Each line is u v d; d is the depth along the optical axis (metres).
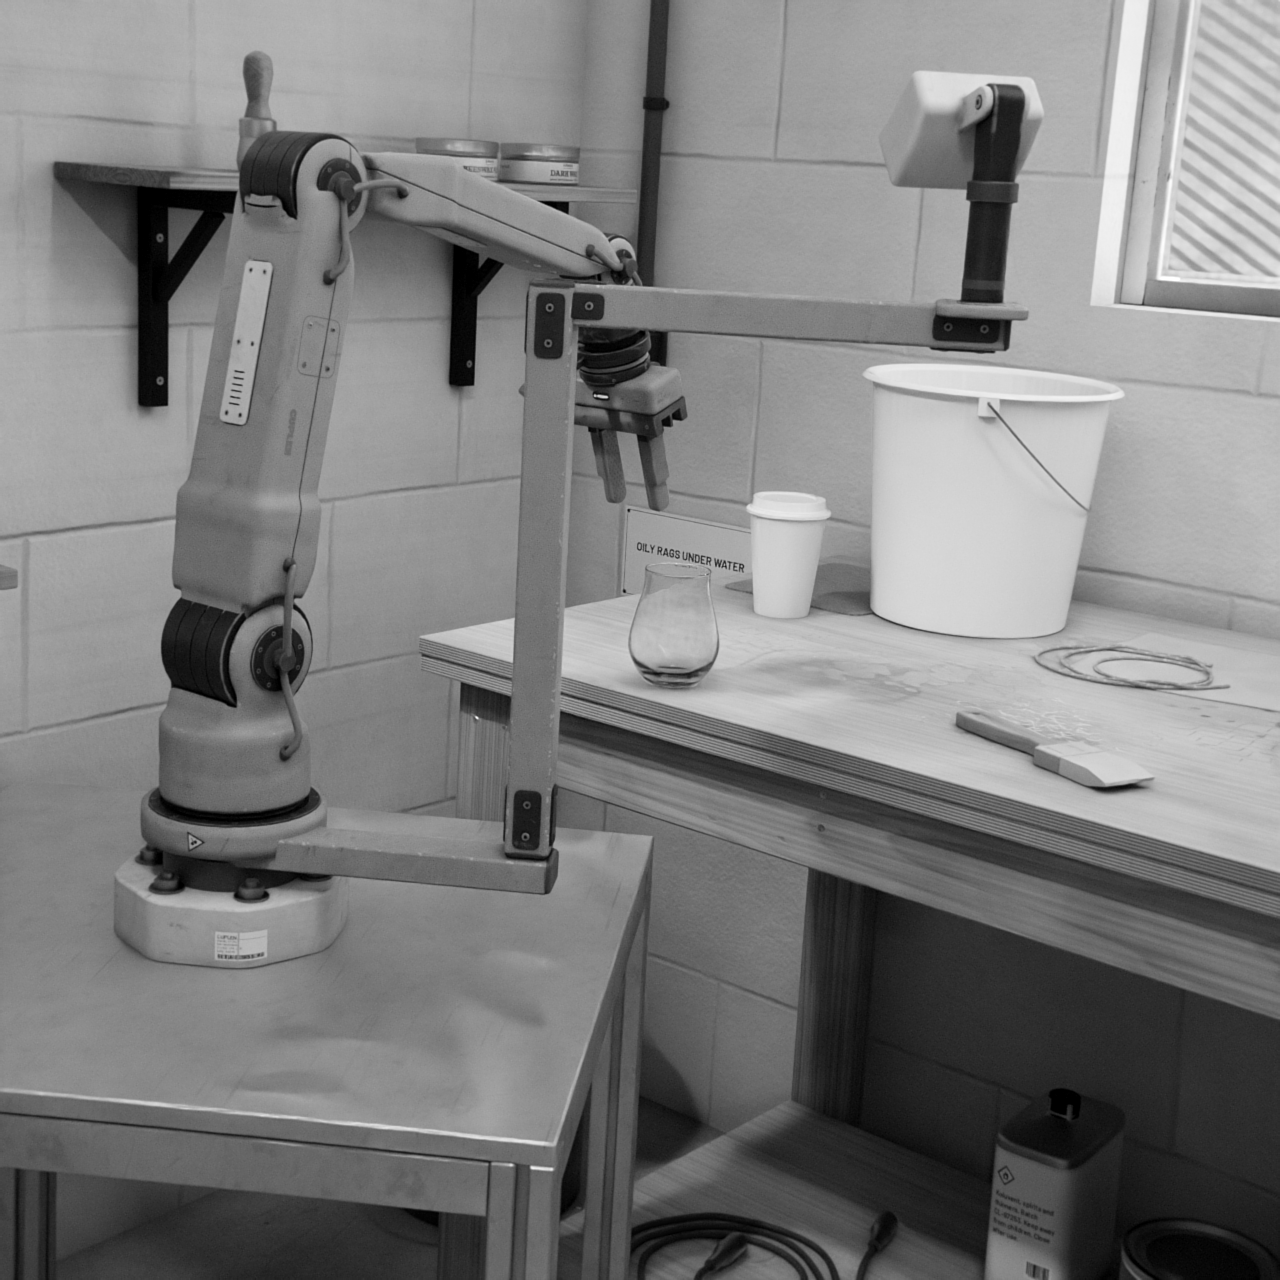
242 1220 2.600
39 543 2.284
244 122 2.236
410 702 2.778
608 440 1.844
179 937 1.480
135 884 1.510
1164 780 1.697
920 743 1.765
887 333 1.375
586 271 1.697
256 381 1.464
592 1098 1.834
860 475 2.603
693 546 2.793
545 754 1.457
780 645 2.096
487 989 1.467
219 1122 1.270
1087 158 2.347
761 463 2.703
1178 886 1.544
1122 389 2.354
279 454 1.460
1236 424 2.272
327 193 1.454
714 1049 2.890
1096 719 1.876
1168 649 2.168
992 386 2.346
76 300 2.265
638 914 1.737
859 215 2.555
